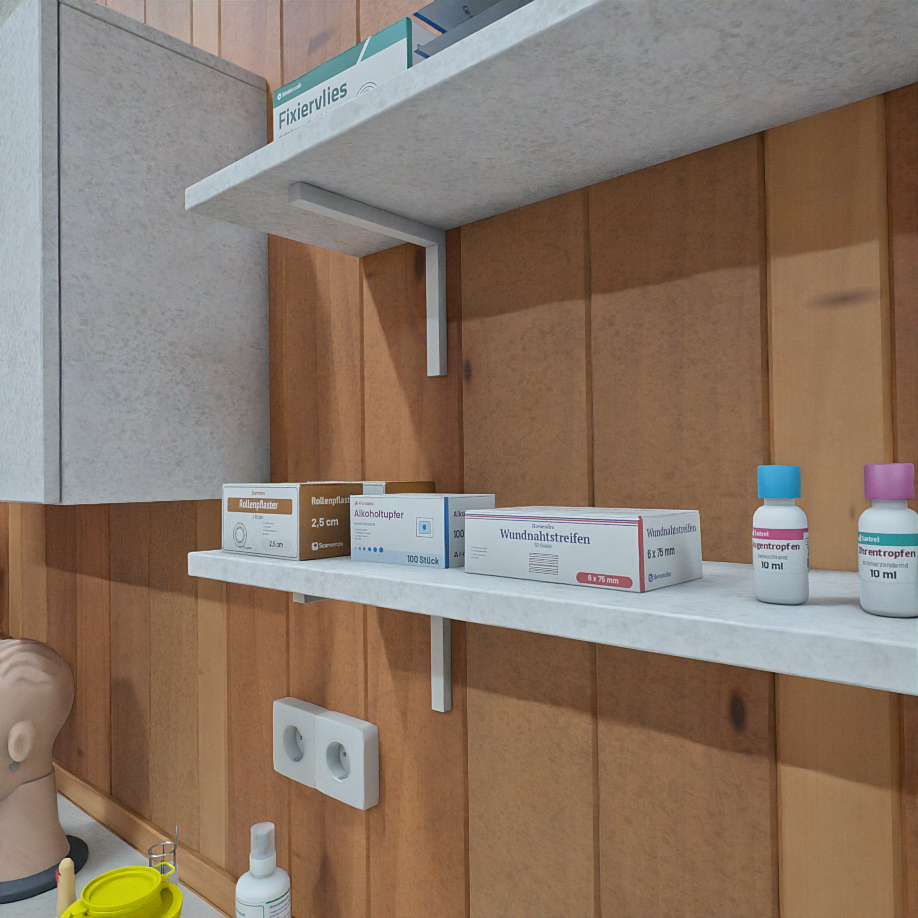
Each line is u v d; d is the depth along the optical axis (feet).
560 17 1.258
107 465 2.495
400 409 2.470
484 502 1.793
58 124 2.413
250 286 2.922
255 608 3.048
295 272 2.868
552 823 2.056
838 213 1.569
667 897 1.826
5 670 3.295
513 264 2.152
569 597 1.272
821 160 1.592
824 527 1.586
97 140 2.492
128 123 2.572
